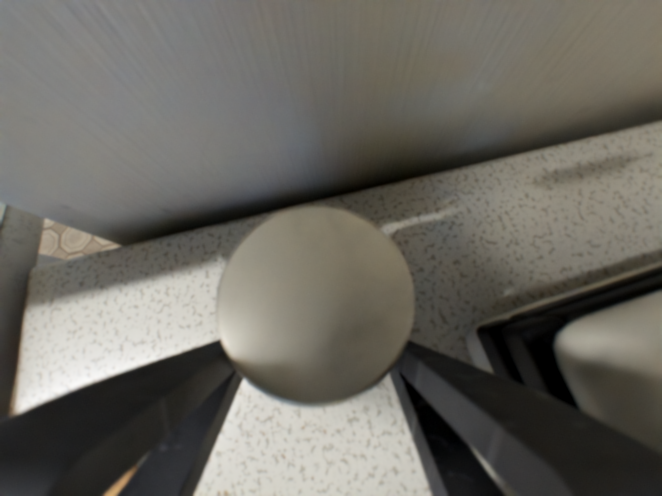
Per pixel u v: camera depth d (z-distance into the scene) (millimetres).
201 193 153
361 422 130
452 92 123
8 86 79
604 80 139
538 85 131
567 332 67
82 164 113
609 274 144
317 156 145
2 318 158
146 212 158
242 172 143
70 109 90
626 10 102
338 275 66
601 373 58
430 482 72
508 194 161
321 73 98
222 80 92
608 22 106
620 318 62
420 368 78
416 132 145
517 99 138
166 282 156
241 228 164
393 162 168
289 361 61
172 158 122
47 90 82
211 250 161
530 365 78
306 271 67
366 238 69
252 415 134
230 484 126
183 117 103
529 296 143
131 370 63
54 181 119
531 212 157
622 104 165
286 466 127
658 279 83
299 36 84
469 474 68
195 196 154
